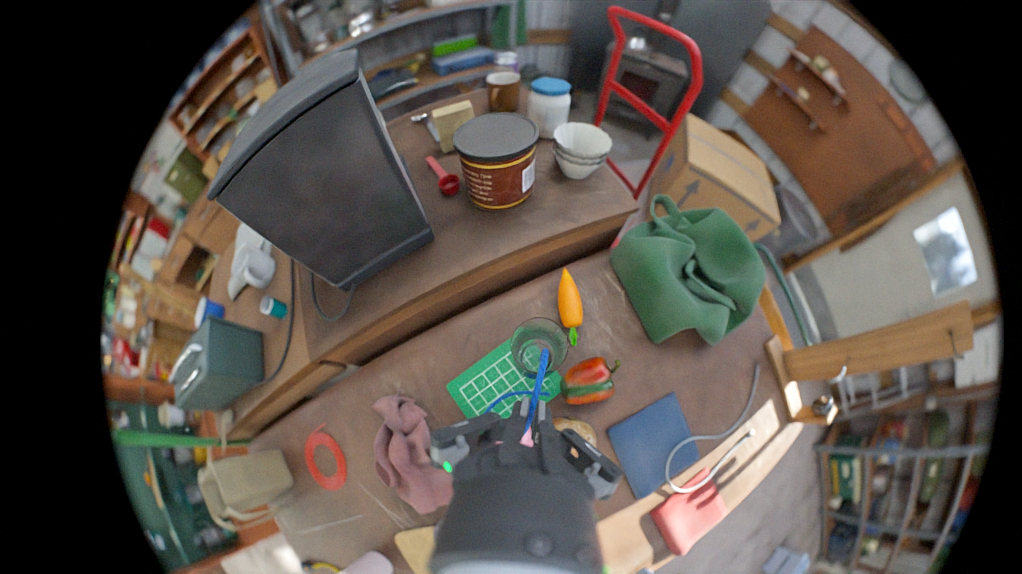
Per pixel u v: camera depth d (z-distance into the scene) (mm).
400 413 393
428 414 428
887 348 202
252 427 330
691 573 1095
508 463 127
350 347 377
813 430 1376
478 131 289
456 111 336
